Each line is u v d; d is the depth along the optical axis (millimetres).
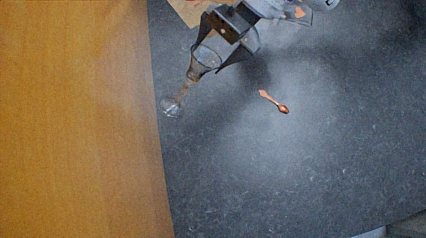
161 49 993
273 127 951
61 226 232
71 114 303
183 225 890
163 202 806
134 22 749
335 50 1006
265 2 517
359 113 965
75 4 336
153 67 981
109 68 477
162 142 936
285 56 996
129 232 437
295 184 919
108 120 438
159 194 768
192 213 898
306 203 908
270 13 536
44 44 249
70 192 268
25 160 196
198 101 962
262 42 1004
